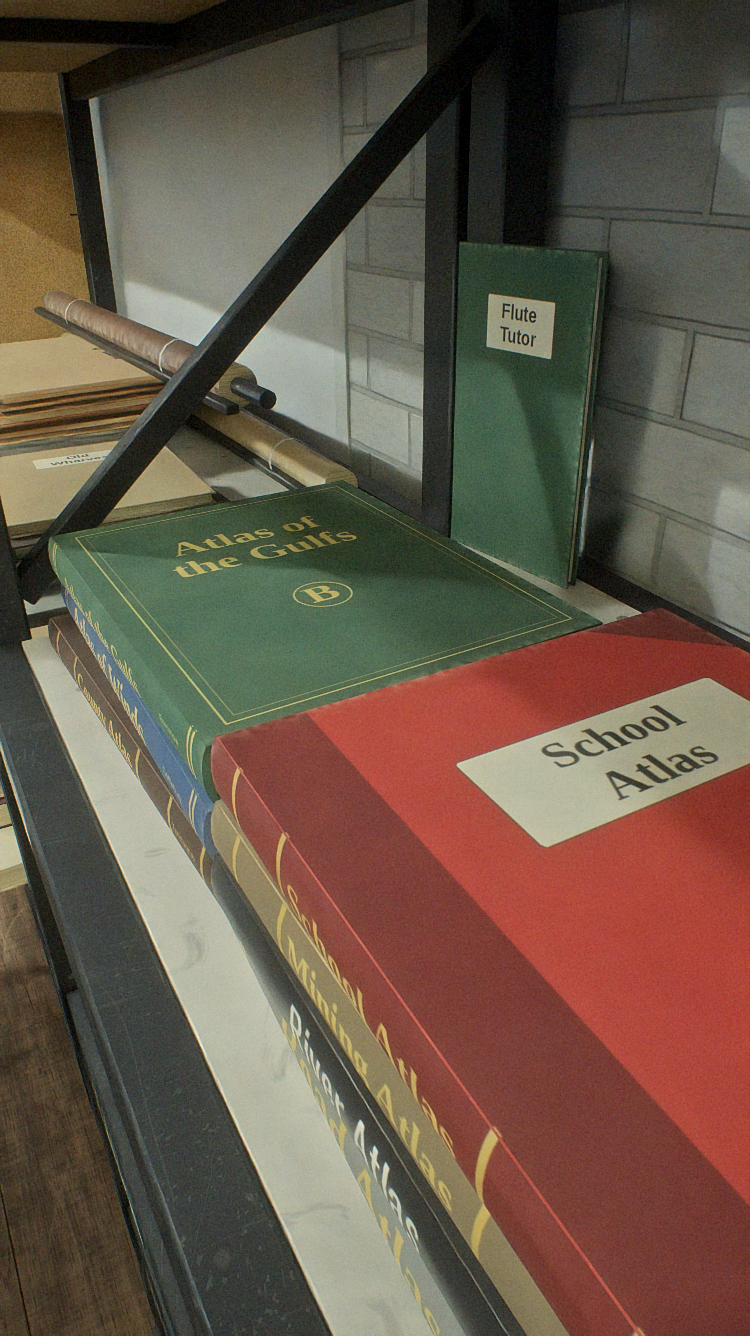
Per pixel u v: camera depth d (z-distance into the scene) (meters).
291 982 0.369
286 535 0.712
